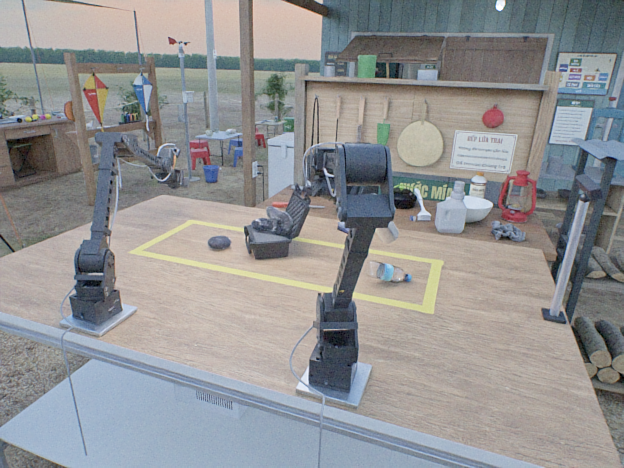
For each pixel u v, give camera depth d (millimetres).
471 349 1118
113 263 1188
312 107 2562
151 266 1519
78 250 1152
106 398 1791
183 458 1530
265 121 8959
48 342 1203
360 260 752
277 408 987
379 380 997
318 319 952
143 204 2178
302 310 1274
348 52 5160
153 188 5662
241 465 1510
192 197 5333
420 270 1552
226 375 997
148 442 1590
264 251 1586
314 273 1505
